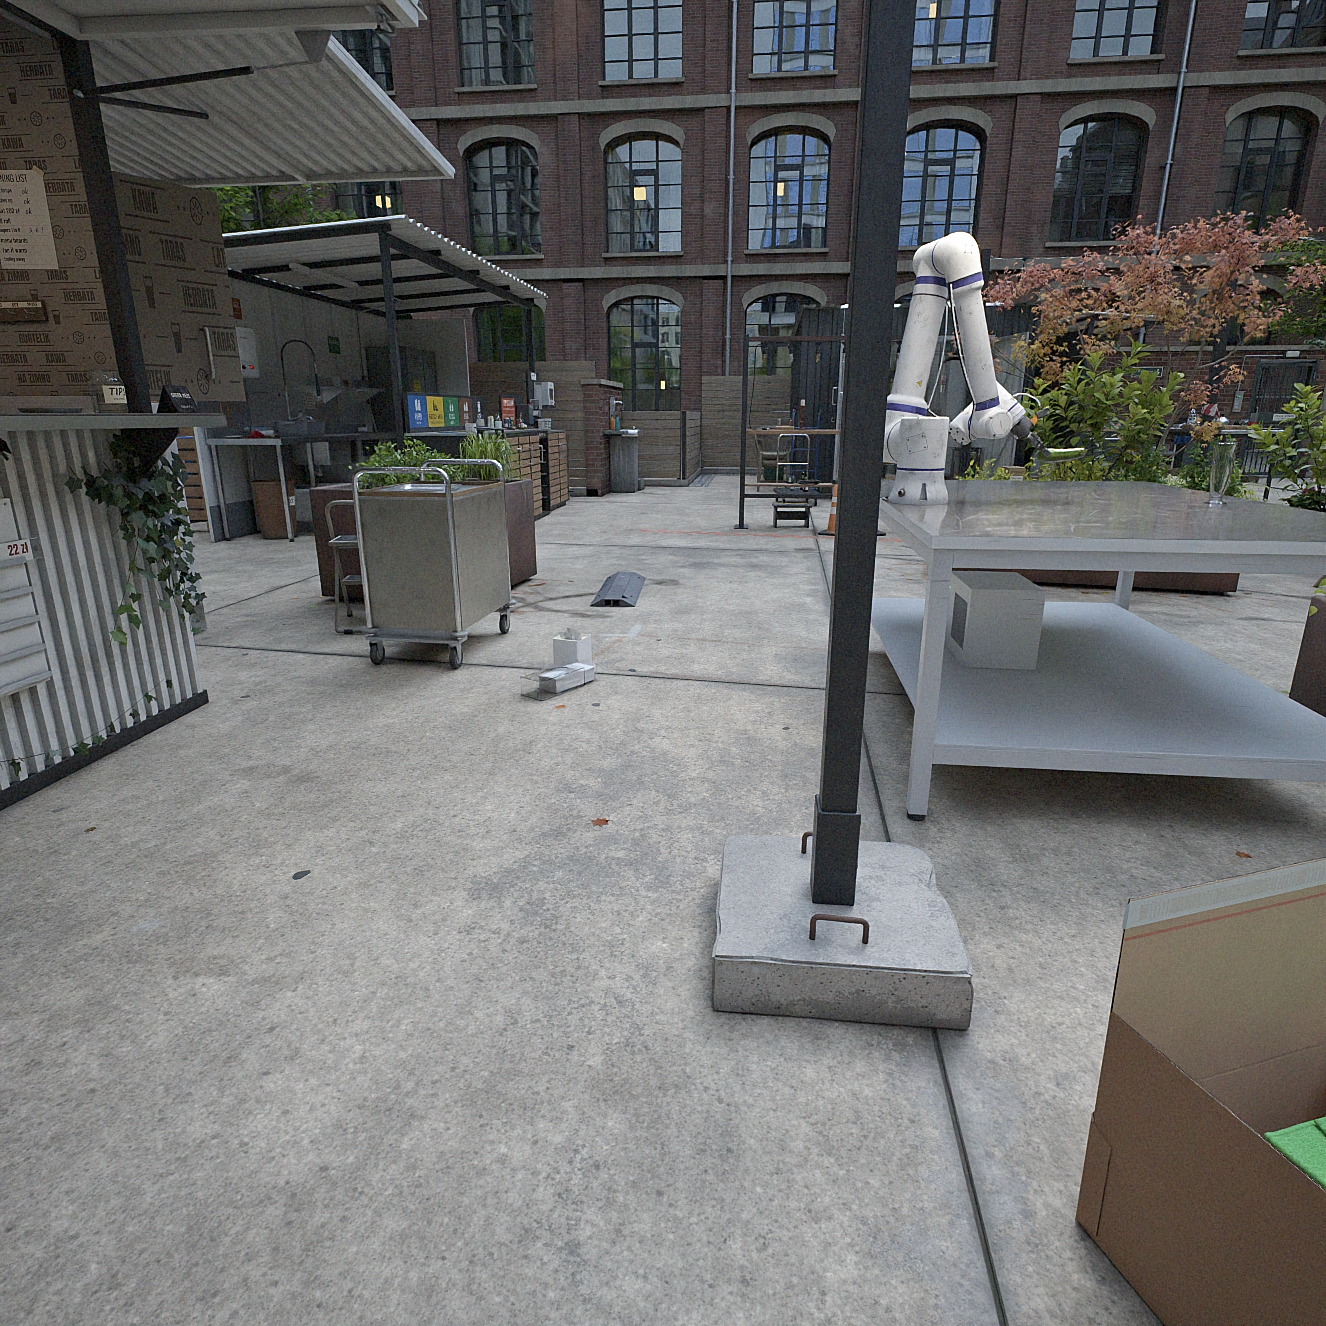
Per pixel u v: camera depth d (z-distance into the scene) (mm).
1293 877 1087
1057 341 10958
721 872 1819
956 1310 1042
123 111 3271
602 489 11477
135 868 2063
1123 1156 1059
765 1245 1124
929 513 2524
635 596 5086
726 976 1537
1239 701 2545
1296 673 3111
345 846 2167
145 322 3466
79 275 2773
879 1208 1176
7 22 2573
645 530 8091
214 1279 1081
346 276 8469
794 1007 1540
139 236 3396
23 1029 1522
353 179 3880
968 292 2695
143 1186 1212
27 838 2211
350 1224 1154
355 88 3080
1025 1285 1072
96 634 2691
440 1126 1313
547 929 1816
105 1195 1198
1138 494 3112
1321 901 1118
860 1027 1524
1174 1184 984
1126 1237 1068
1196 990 1094
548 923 1837
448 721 3051
